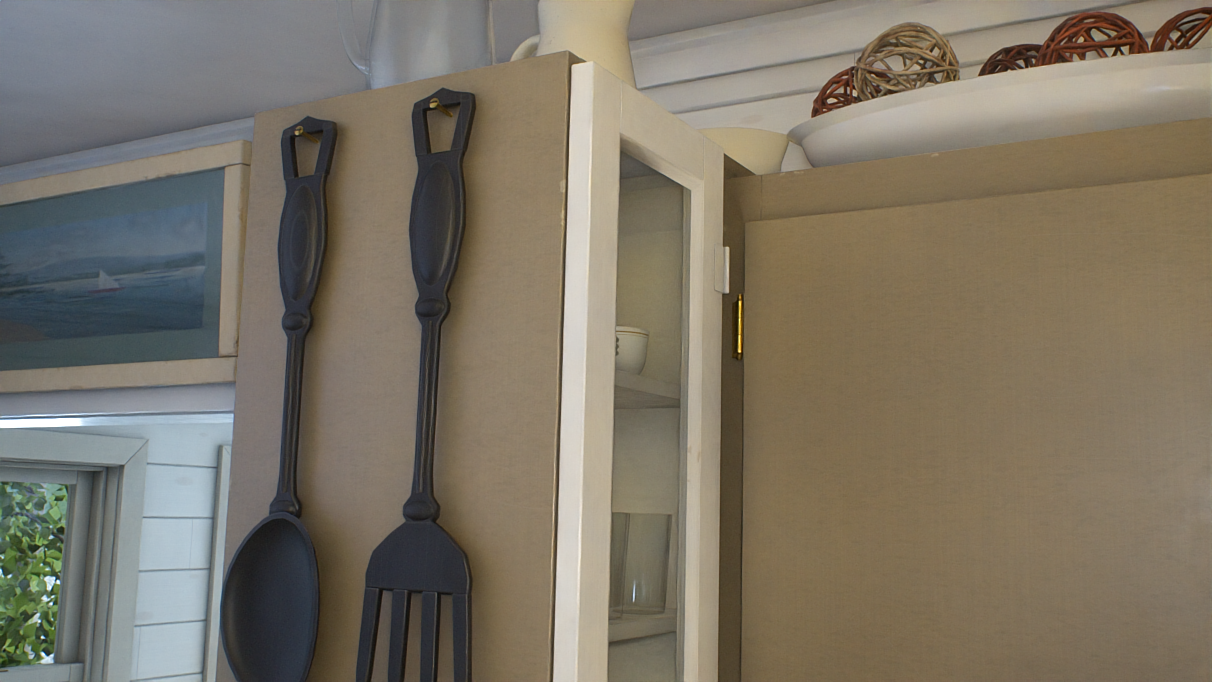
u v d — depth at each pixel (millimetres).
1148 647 912
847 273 1073
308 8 1504
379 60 1672
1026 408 980
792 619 1055
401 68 1700
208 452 3326
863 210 1074
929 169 1068
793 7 1464
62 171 2177
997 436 989
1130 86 1034
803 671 1044
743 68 1505
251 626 995
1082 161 1003
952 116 1108
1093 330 962
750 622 1074
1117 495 937
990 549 979
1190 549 906
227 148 1893
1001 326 999
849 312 1067
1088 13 1116
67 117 1956
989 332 1003
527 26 1542
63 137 2064
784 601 1061
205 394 1900
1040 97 1066
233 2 1492
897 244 1054
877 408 1043
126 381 1965
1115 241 963
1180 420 922
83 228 2076
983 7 1360
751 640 1072
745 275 1124
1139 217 957
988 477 988
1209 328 920
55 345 2088
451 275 938
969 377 1007
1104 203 971
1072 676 936
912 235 1048
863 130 1169
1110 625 927
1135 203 960
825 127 1206
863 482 1040
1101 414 951
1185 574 906
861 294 1064
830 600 1040
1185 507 912
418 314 944
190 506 3262
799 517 1065
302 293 1014
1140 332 945
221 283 1873
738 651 1096
